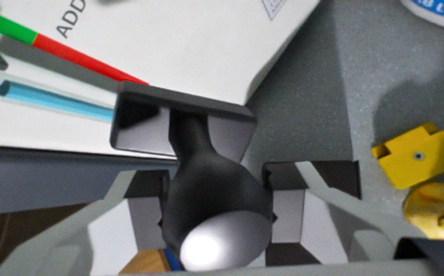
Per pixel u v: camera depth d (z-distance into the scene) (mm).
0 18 103
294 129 324
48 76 131
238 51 240
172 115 100
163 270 413
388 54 294
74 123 158
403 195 272
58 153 170
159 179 79
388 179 279
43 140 150
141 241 77
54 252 53
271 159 331
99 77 152
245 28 227
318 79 321
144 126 99
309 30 332
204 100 111
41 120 142
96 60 144
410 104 280
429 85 276
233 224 59
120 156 219
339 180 224
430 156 252
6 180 148
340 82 310
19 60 117
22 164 149
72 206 1445
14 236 1198
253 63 274
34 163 155
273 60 304
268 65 302
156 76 184
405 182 257
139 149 103
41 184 167
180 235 60
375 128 290
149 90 101
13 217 1175
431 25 282
